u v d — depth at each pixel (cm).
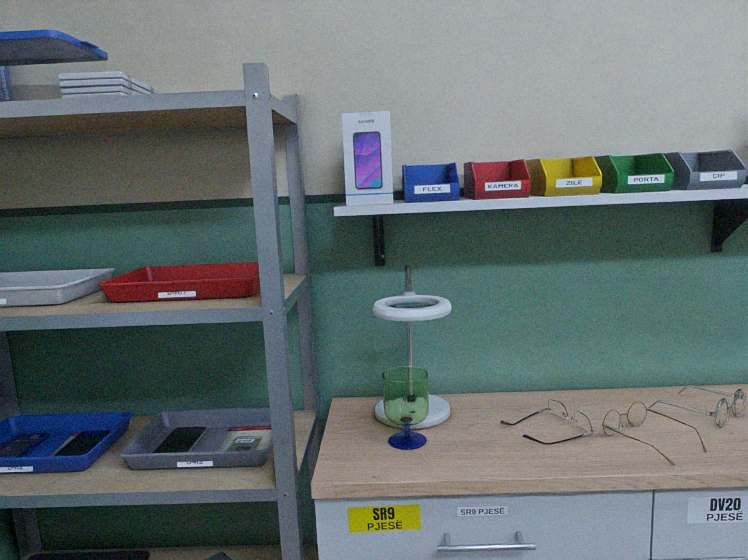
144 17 123.9
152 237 132.3
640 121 125.2
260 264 96.0
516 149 126.8
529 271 131.5
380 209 107.8
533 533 101.2
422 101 125.6
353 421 123.5
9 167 130.3
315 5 122.6
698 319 132.5
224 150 128.4
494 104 125.3
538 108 125.2
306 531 144.4
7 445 124.2
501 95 124.9
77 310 101.6
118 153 129.1
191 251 132.6
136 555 137.9
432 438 113.8
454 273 132.0
